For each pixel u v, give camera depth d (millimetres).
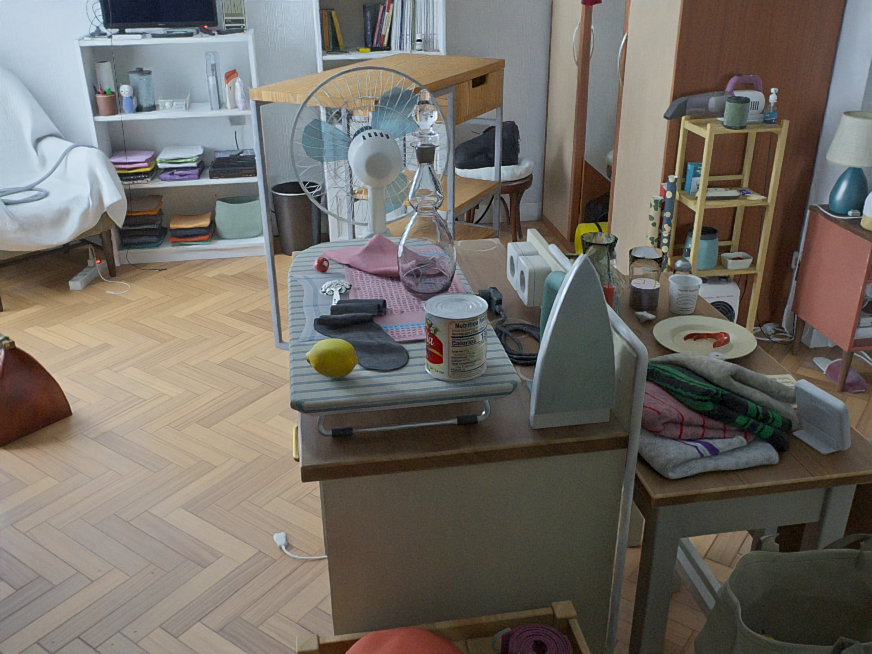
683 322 1639
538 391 1080
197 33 3780
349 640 1111
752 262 3214
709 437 1219
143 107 3823
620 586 1205
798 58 2894
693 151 2977
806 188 3115
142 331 3374
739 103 2693
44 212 3507
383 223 1941
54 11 3815
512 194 3982
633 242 3325
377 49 3885
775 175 2815
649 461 1210
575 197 4033
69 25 3849
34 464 2530
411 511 1115
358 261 1395
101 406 2838
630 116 3255
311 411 1017
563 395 1088
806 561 1126
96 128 3793
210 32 3744
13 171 3803
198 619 1950
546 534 1172
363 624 1187
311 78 3003
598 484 1149
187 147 4063
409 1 3818
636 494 1337
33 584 2060
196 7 3714
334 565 1133
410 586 1171
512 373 1076
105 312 3548
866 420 2710
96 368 3088
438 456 1070
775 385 1293
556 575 1208
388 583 1162
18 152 3818
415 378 1067
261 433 2675
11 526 2264
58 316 3515
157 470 2495
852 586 1156
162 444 2622
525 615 1147
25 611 1978
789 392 1306
